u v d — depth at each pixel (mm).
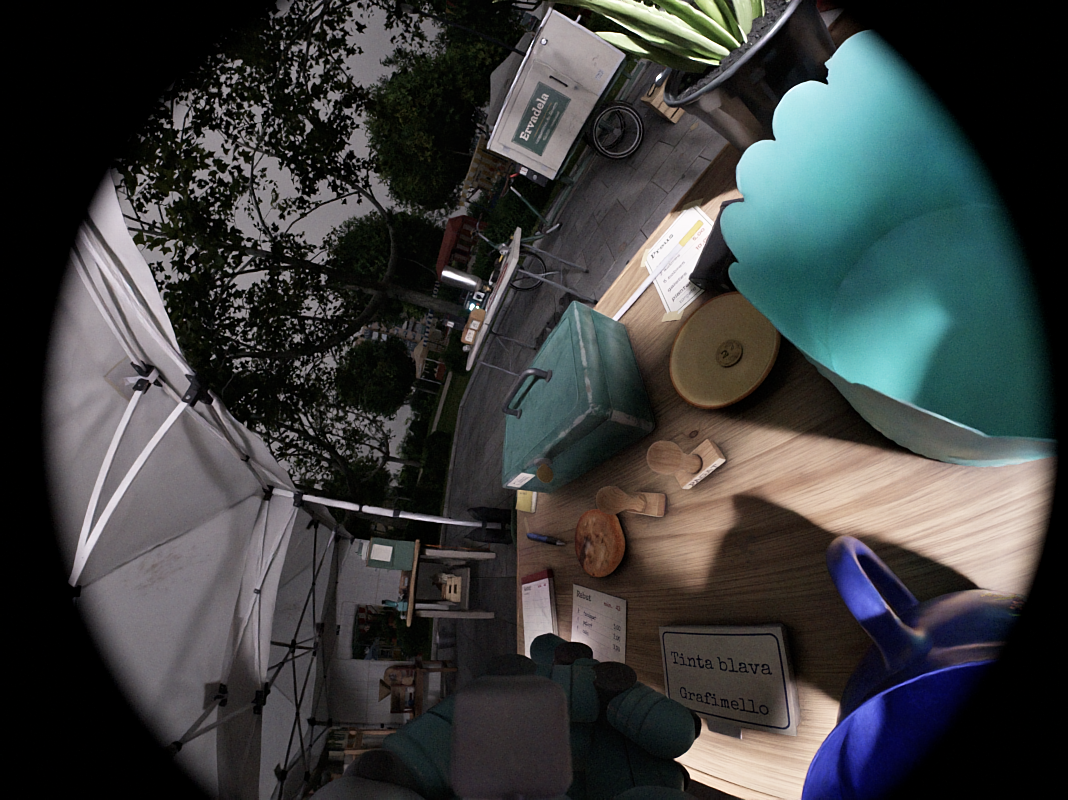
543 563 434
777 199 110
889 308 109
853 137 74
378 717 2824
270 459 1256
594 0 96
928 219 82
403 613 5474
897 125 56
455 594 2629
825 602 116
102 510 448
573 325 326
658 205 1542
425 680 3444
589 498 367
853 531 115
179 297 2114
